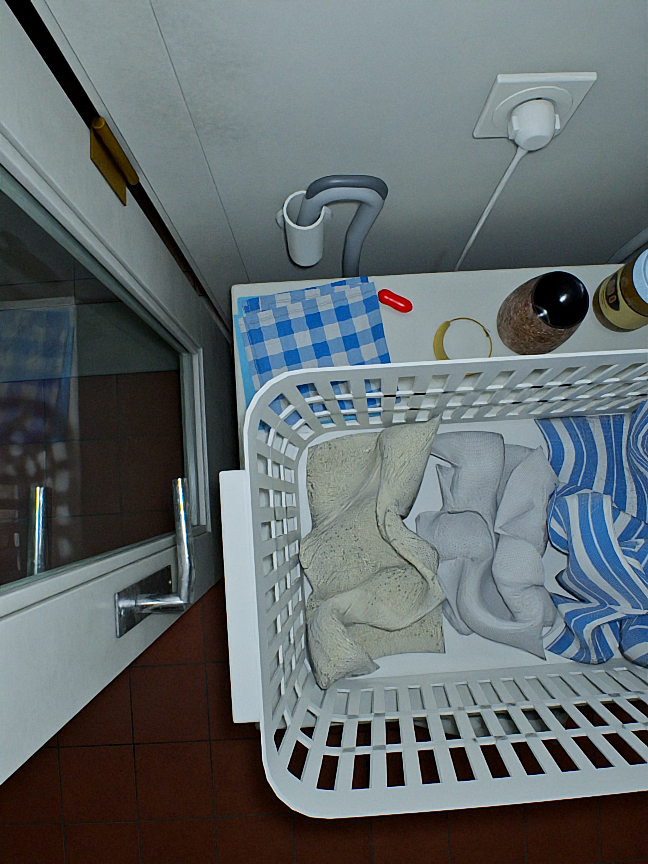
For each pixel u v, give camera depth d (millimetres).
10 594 341
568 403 730
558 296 698
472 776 1510
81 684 416
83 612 430
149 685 1526
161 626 629
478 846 1496
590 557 610
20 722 329
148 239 674
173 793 1504
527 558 640
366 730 1521
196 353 948
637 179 670
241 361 730
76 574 435
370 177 559
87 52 414
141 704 1522
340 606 669
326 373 496
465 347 735
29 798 1501
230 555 477
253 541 479
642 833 1499
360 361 723
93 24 389
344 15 405
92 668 438
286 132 544
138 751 1512
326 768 1511
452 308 739
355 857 1493
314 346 726
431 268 934
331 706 630
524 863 1493
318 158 593
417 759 529
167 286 753
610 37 437
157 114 494
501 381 732
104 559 500
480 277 742
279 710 525
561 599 675
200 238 752
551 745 1517
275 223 737
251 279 933
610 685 703
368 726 1520
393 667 701
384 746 554
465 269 947
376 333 718
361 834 1498
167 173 590
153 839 1494
